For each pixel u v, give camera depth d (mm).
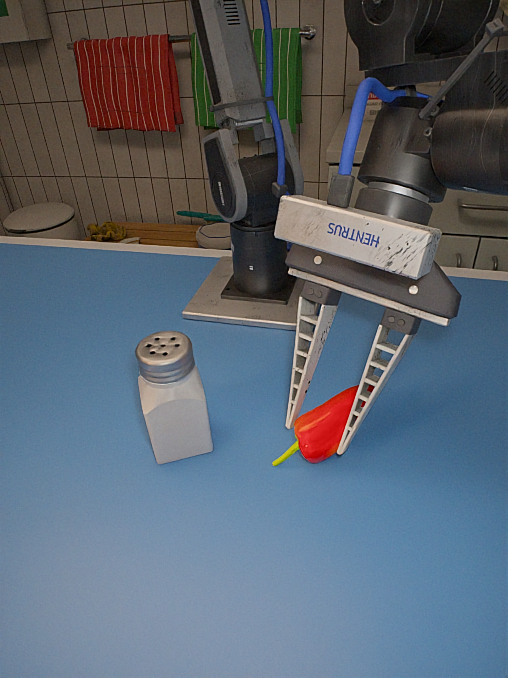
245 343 477
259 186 453
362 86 246
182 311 534
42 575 283
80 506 325
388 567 279
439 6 229
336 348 464
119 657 244
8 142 1925
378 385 307
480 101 226
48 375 448
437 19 235
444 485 326
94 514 319
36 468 354
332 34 1430
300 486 332
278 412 394
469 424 372
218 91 436
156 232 1869
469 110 232
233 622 257
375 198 286
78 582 279
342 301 536
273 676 234
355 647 244
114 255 668
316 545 294
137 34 1561
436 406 391
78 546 299
